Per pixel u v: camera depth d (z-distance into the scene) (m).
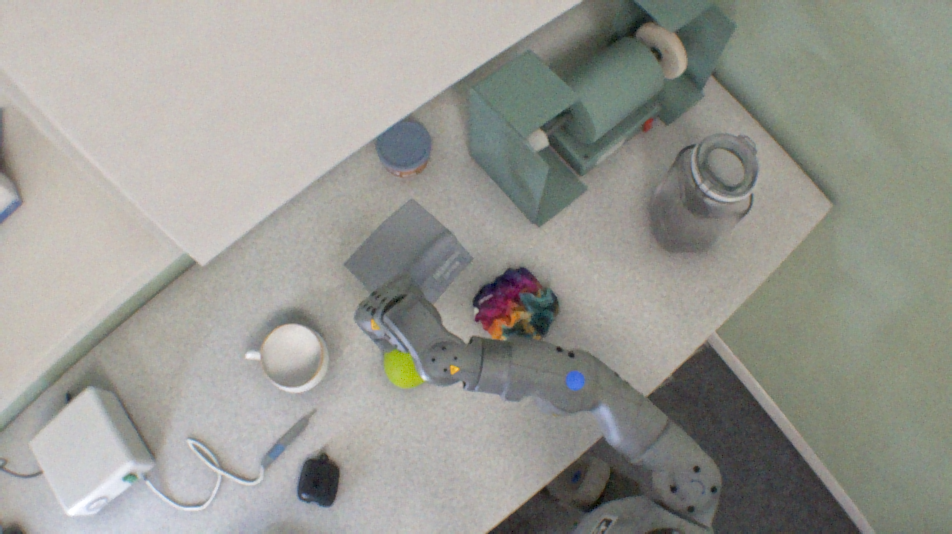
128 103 0.261
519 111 0.883
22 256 0.402
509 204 1.057
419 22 0.371
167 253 0.408
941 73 0.710
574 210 1.055
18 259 0.401
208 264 1.022
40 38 0.198
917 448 1.235
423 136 1.039
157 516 0.894
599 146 1.041
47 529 0.873
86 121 0.249
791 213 1.060
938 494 1.235
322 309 1.002
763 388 1.769
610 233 1.044
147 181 0.312
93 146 0.263
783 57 0.975
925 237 0.915
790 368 1.571
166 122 0.289
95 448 0.838
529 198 0.984
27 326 0.386
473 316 1.001
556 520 1.730
